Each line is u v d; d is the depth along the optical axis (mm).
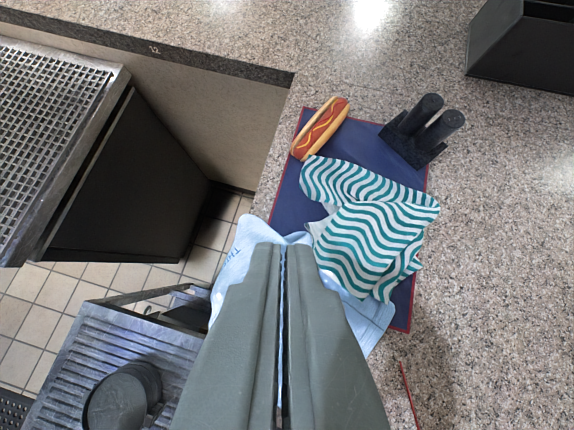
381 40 462
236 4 495
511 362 307
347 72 442
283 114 418
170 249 1157
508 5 368
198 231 1442
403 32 467
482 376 303
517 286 333
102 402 513
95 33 497
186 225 1261
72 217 599
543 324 319
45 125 546
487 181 377
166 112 790
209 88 605
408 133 360
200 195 1334
